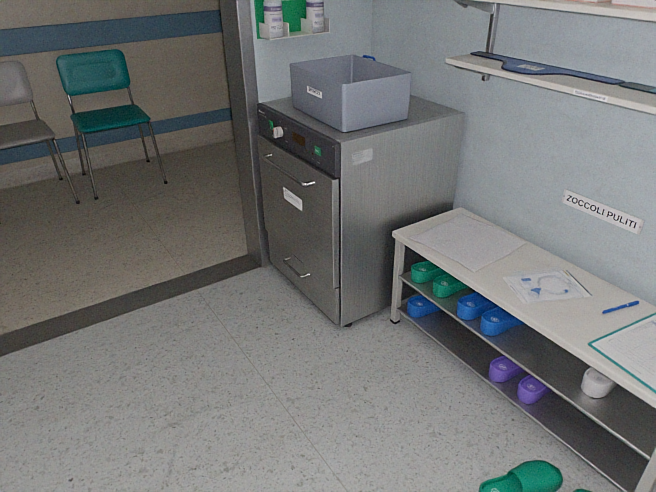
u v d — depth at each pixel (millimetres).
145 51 3632
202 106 4026
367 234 2015
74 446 1732
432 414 1824
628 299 1628
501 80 1867
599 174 1659
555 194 1818
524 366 1661
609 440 1614
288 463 1665
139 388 1949
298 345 2138
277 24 2037
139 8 3495
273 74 2215
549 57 1684
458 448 1703
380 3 2280
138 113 3392
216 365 2046
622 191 1612
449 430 1765
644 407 1513
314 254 2103
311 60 2069
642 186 1556
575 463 1649
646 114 1485
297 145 1974
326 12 2224
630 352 1421
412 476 1618
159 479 1623
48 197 3380
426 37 2111
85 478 1630
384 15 2282
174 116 3941
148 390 1940
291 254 2329
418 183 2047
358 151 1809
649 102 1301
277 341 2160
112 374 2013
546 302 1621
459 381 1955
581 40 1580
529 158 1865
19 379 1998
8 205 3288
